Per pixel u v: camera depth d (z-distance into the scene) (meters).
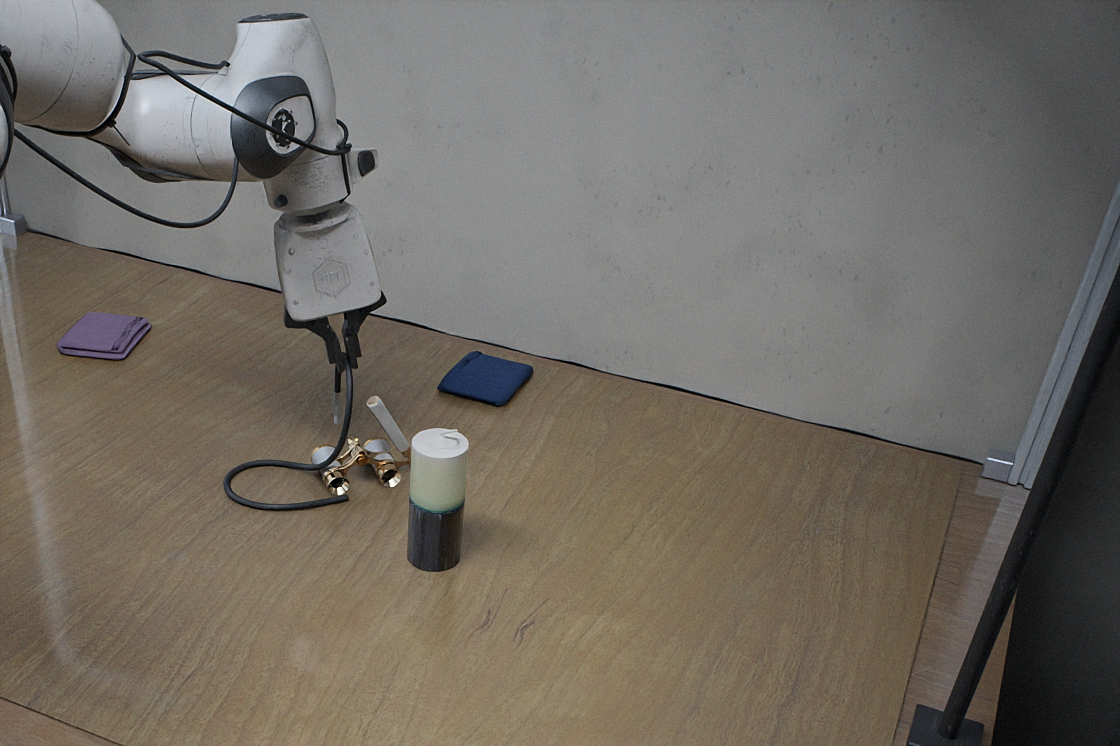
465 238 1.722
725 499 1.494
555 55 1.540
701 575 1.376
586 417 1.634
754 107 1.477
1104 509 1.699
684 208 1.573
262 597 1.322
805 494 1.508
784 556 1.408
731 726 1.191
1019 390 1.514
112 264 1.958
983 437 1.565
